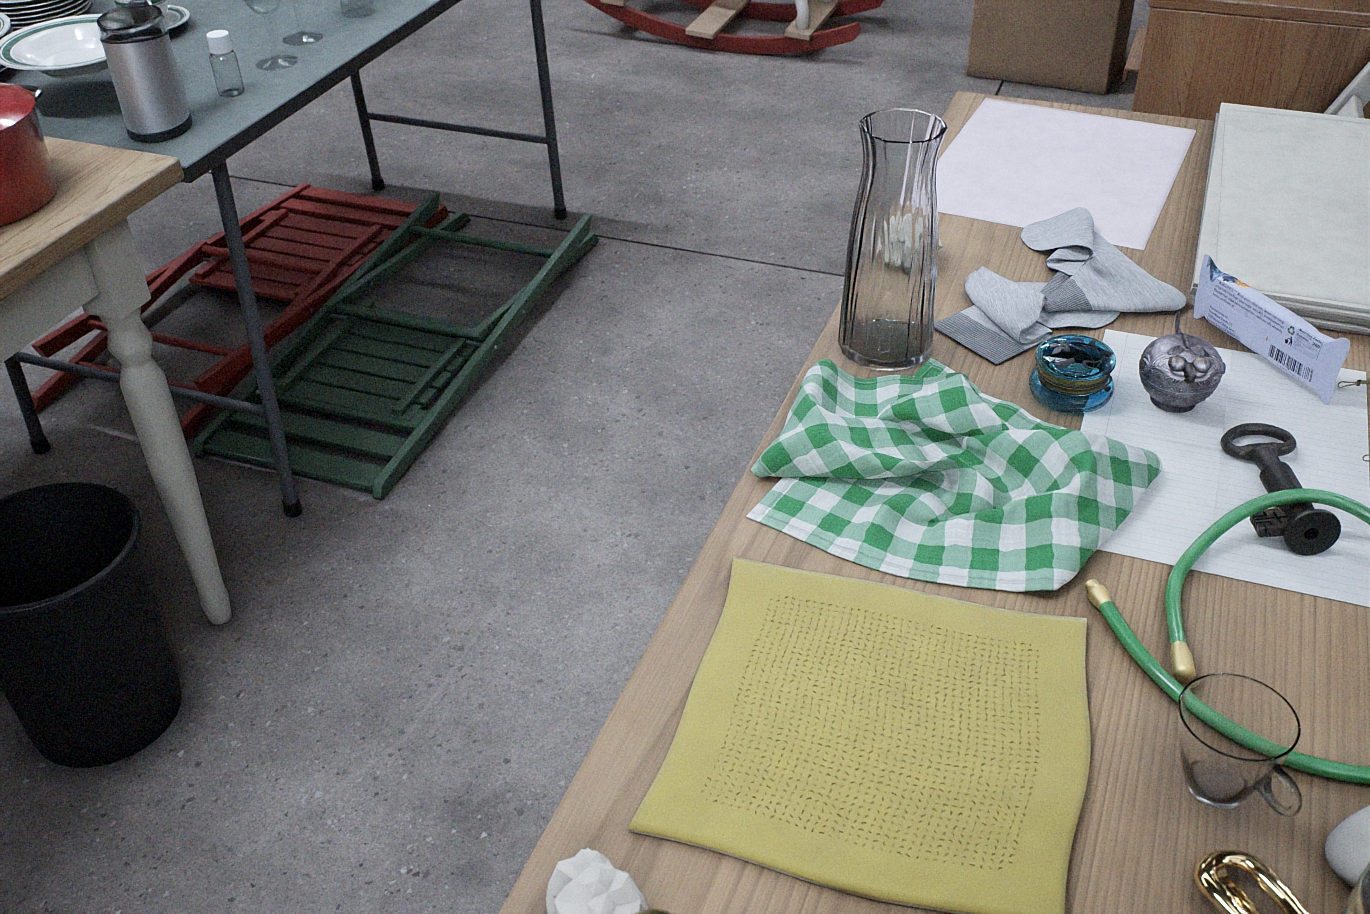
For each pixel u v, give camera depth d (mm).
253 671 2087
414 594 2216
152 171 1741
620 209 3296
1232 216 1282
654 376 2708
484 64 4083
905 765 794
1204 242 1243
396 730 1983
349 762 1937
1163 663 858
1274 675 847
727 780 788
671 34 4141
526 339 2833
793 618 894
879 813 767
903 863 738
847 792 779
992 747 803
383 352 2726
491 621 2160
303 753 1953
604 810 778
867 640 876
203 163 1850
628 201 3329
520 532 2334
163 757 1954
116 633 1833
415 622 2163
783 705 833
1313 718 818
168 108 1873
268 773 1925
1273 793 775
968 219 1343
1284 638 873
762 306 2913
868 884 728
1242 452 1013
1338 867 717
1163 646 870
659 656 875
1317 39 1868
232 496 2436
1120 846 749
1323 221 1269
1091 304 1182
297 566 2279
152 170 1744
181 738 1982
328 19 2271
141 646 1888
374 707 2020
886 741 808
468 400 2659
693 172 3449
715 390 2663
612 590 2211
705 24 4105
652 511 2370
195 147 1870
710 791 782
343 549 2311
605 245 3151
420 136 3674
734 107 3773
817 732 815
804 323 2853
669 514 2362
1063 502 932
